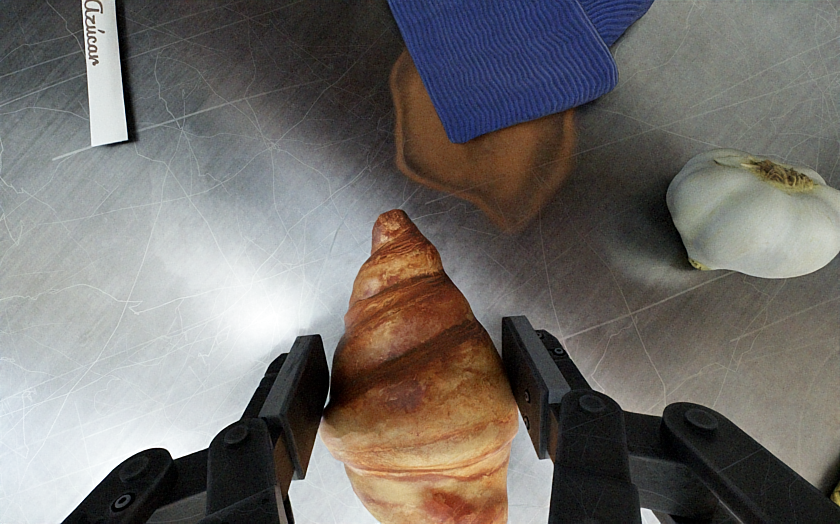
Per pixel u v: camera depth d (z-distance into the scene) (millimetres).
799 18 147
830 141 141
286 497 86
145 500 68
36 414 148
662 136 145
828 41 145
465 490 107
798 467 130
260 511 58
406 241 122
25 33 167
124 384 147
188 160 156
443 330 111
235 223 152
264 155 154
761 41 147
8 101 164
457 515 104
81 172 158
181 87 160
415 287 117
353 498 138
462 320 115
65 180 158
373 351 110
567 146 147
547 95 138
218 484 69
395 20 155
